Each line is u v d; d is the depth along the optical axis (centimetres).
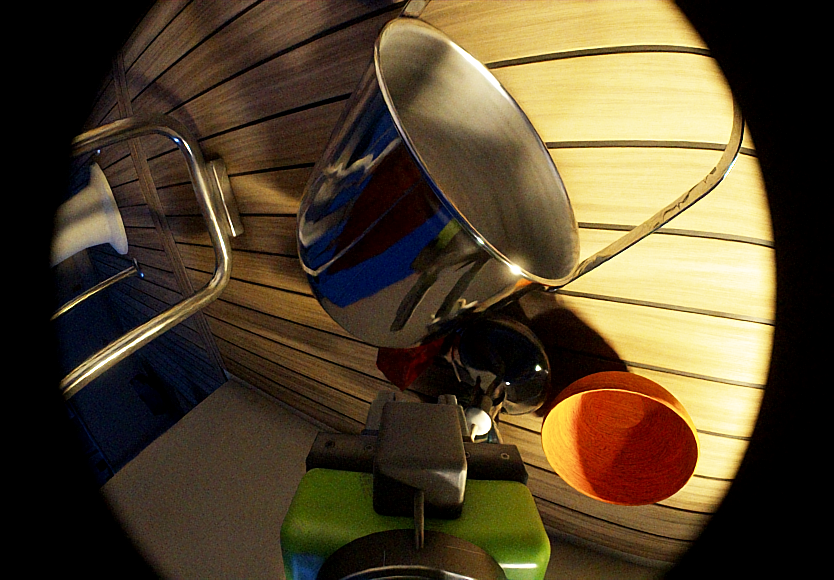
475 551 9.1
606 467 27.0
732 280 18.8
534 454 34.9
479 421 22.3
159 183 56.7
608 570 34.9
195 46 36.5
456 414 12.8
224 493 52.1
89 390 141.0
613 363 25.9
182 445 62.2
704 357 21.7
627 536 32.6
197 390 104.3
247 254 48.9
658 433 24.4
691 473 20.2
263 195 40.9
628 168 20.0
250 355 64.5
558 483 34.8
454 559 8.5
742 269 18.2
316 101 30.6
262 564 41.7
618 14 16.6
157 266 75.8
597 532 34.8
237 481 54.1
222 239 44.8
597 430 28.0
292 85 31.2
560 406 26.9
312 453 13.2
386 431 11.5
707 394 22.5
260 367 64.3
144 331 36.9
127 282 102.5
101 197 76.4
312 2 26.3
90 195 75.5
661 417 23.9
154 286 84.1
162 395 144.5
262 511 48.9
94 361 31.9
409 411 12.7
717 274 19.3
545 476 35.4
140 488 53.2
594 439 28.0
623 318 24.0
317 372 52.4
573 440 28.2
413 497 10.3
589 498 33.3
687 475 20.6
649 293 22.3
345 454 13.4
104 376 148.3
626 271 22.6
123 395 157.6
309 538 9.7
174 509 49.6
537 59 20.2
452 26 21.8
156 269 77.2
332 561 9.3
